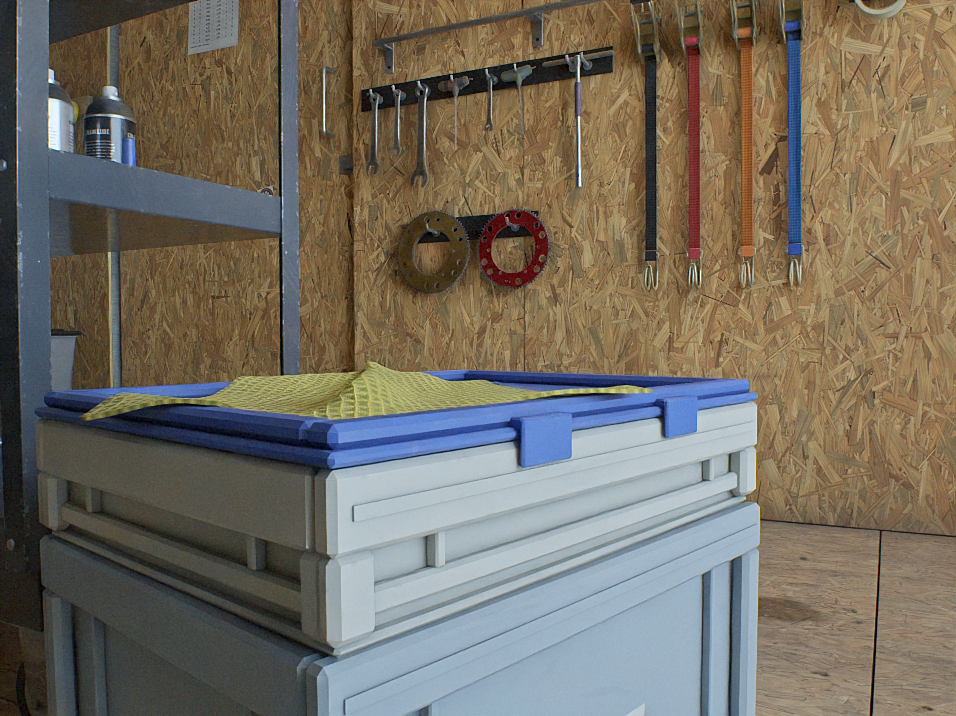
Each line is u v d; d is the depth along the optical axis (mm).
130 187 755
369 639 321
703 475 555
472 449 360
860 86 1573
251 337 2378
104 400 417
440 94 2010
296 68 961
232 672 342
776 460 1673
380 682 319
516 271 1938
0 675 912
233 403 480
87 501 459
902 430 1559
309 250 2267
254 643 330
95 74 2623
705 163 1721
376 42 2043
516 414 385
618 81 1804
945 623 1065
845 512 1612
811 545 1479
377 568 332
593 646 454
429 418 343
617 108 1808
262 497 327
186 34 2468
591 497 452
